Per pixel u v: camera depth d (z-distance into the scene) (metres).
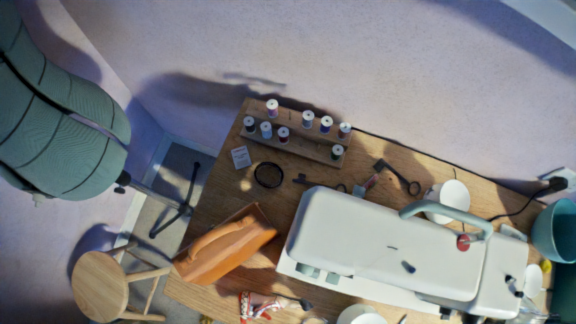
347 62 0.482
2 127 0.224
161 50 0.643
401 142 0.672
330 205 0.329
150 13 0.505
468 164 0.629
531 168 0.508
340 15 0.384
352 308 0.480
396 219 0.322
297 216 0.334
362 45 0.427
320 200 0.331
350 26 0.398
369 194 0.610
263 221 0.453
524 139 0.439
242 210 0.464
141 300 1.165
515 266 0.291
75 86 0.351
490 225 0.283
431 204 0.293
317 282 0.472
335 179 0.623
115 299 0.772
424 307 0.448
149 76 0.815
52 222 0.740
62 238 0.802
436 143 0.608
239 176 0.625
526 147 0.456
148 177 1.336
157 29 0.558
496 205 0.594
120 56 0.738
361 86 0.532
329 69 0.520
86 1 0.498
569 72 0.254
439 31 0.333
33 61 0.251
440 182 0.619
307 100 0.656
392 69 0.451
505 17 0.253
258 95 0.714
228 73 0.658
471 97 0.421
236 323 0.510
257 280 0.544
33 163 0.300
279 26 0.452
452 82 0.412
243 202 0.604
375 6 0.343
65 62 0.631
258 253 0.565
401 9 0.328
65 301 0.837
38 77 0.267
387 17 0.352
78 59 0.679
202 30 0.524
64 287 0.830
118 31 0.603
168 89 0.866
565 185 0.444
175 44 0.600
